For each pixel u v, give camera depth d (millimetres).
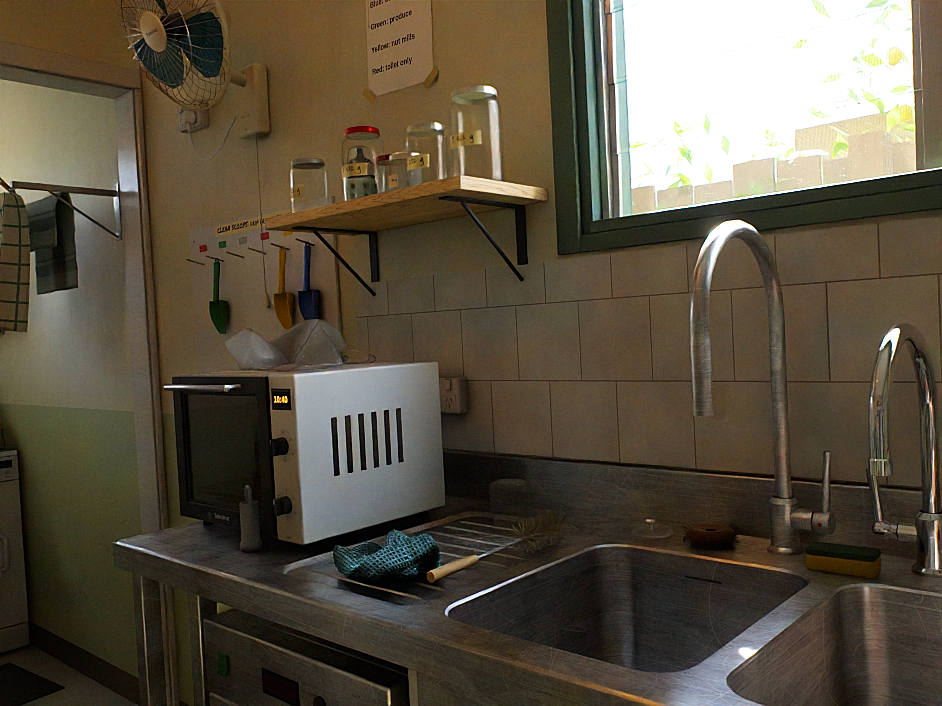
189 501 1589
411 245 1830
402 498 1512
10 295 2646
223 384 1476
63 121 3019
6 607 3416
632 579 1308
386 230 1882
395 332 1869
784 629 928
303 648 1206
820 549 1129
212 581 1281
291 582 1202
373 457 1461
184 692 2646
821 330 1237
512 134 1621
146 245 2604
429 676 1035
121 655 2943
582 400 1536
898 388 1170
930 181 1125
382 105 1868
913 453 1162
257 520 1395
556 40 1524
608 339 1490
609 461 1503
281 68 2114
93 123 2855
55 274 2851
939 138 1154
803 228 1254
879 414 923
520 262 1618
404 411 1519
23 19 2361
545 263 1575
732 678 818
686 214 1370
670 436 1417
